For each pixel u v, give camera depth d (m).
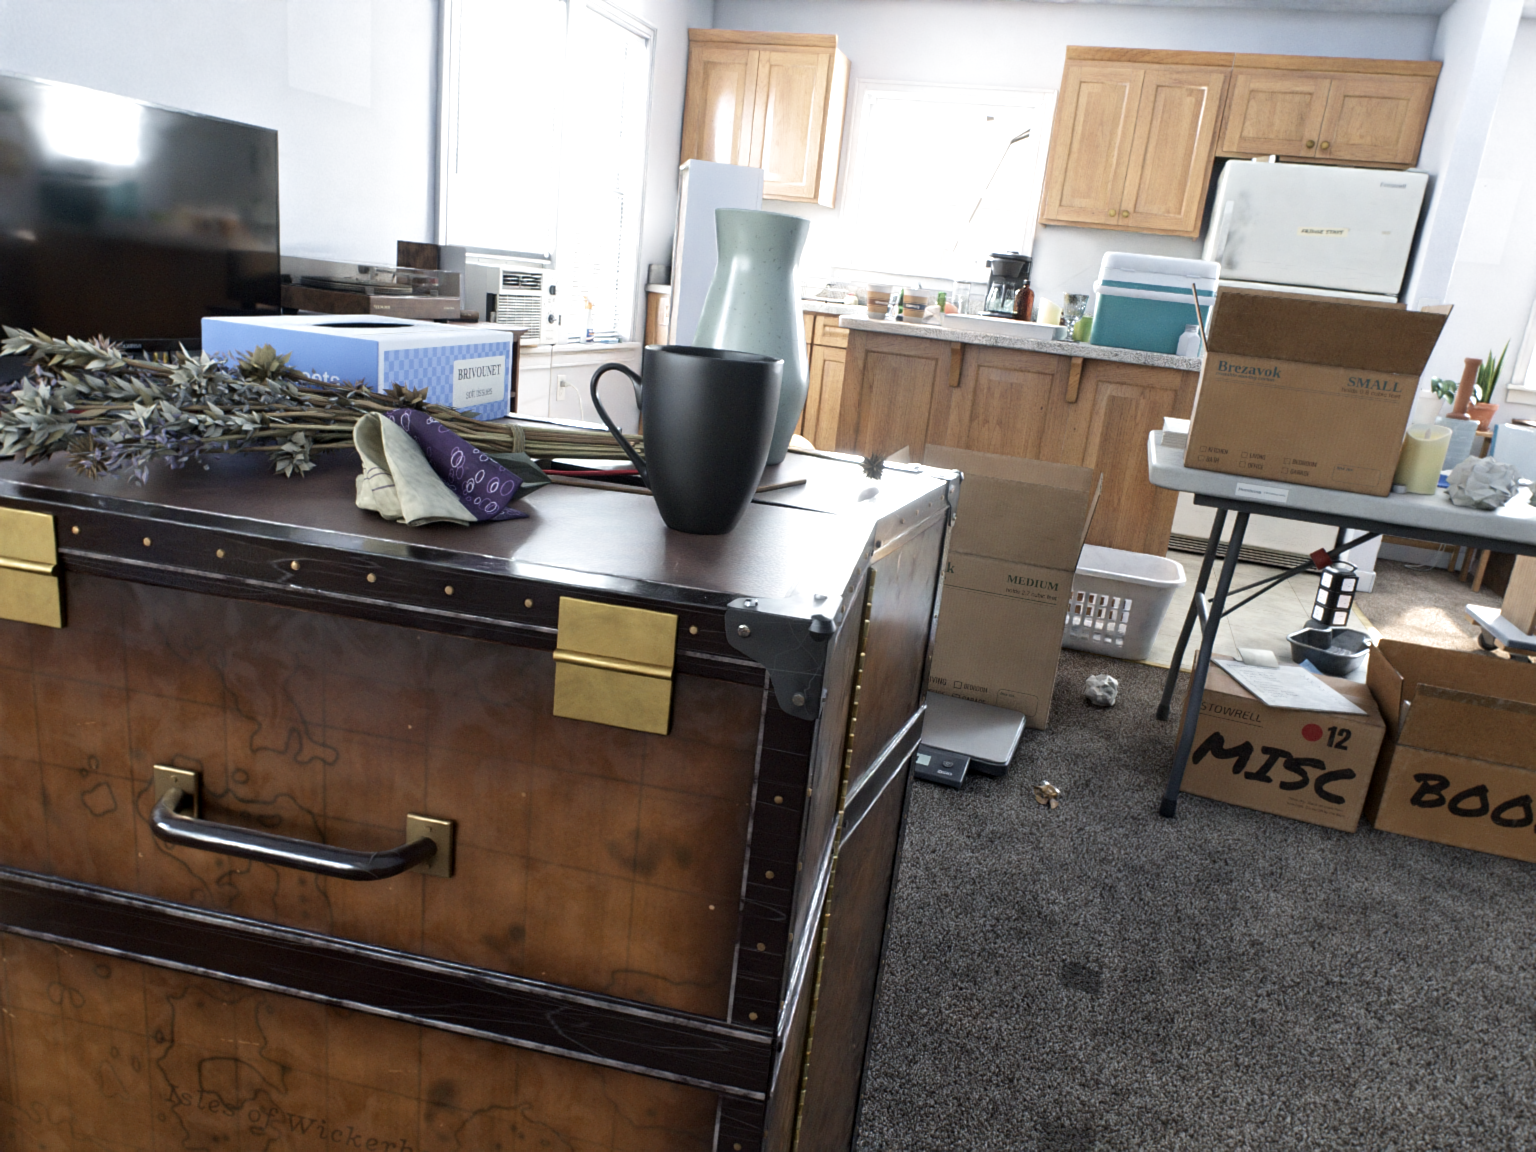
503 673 0.545
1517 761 2.220
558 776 0.554
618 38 5.064
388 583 0.542
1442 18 4.733
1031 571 2.594
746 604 0.517
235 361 0.831
